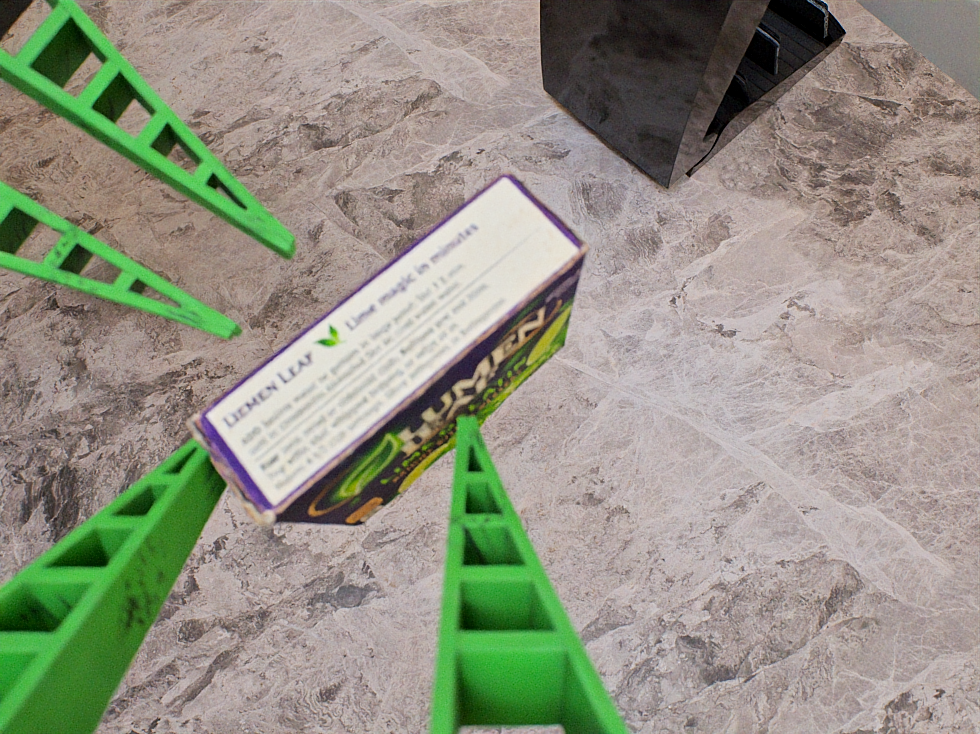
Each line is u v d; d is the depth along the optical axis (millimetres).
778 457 421
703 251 475
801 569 397
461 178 505
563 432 432
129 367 459
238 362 457
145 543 110
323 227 493
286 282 478
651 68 388
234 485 127
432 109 529
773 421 430
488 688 92
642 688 377
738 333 452
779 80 521
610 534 408
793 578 395
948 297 456
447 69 543
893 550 399
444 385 134
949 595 389
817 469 418
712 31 337
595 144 511
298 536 414
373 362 130
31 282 486
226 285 479
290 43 559
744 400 435
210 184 150
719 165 501
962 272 462
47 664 86
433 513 416
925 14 572
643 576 399
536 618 101
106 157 524
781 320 454
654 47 375
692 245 477
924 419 426
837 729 366
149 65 556
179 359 460
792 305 458
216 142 525
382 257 483
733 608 391
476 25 559
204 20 572
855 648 381
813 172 496
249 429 127
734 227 481
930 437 422
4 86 554
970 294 456
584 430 432
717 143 480
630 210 489
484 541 114
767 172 497
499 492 121
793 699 373
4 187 131
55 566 106
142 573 109
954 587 390
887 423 426
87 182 516
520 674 91
